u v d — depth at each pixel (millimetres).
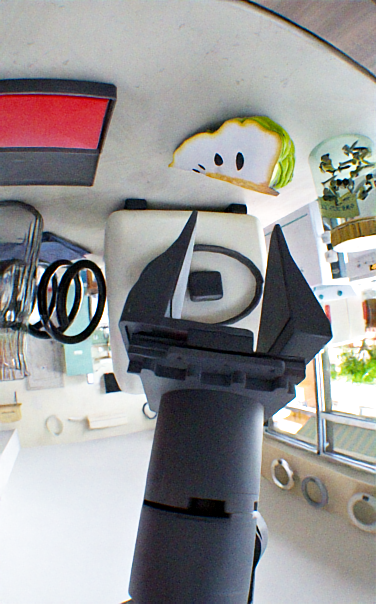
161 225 355
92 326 405
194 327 123
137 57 145
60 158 238
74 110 169
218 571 86
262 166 215
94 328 407
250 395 131
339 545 1927
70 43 121
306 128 234
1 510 2681
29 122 168
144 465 4301
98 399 5794
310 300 137
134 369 126
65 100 157
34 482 3589
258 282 378
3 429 4850
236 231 390
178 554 90
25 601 1260
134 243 341
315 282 1894
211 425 121
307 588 1498
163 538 95
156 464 120
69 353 5232
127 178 303
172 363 124
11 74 130
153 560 91
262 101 198
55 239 437
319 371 2935
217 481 107
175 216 365
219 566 87
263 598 1491
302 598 1398
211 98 193
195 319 357
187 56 149
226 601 79
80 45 125
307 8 107
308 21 118
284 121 224
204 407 126
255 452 123
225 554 91
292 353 142
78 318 5385
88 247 528
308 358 145
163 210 368
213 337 123
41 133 184
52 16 95
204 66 159
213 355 117
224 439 118
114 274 335
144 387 141
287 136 200
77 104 164
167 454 119
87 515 2845
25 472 3899
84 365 5327
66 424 5432
